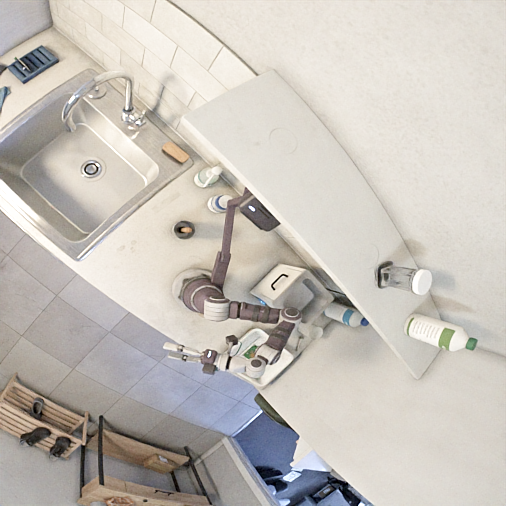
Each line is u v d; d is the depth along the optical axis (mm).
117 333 1660
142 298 852
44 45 521
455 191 341
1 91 497
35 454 1044
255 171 378
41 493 769
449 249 456
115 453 1553
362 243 490
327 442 736
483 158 259
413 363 674
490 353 611
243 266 989
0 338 1298
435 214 414
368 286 517
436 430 549
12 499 567
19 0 257
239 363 531
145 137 766
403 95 268
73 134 853
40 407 1333
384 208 506
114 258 796
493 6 81
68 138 848
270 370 1109
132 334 1706
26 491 702
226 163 368
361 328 1069
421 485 433
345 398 847
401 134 328
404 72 235
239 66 386
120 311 1653
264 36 300
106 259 785
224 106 340
